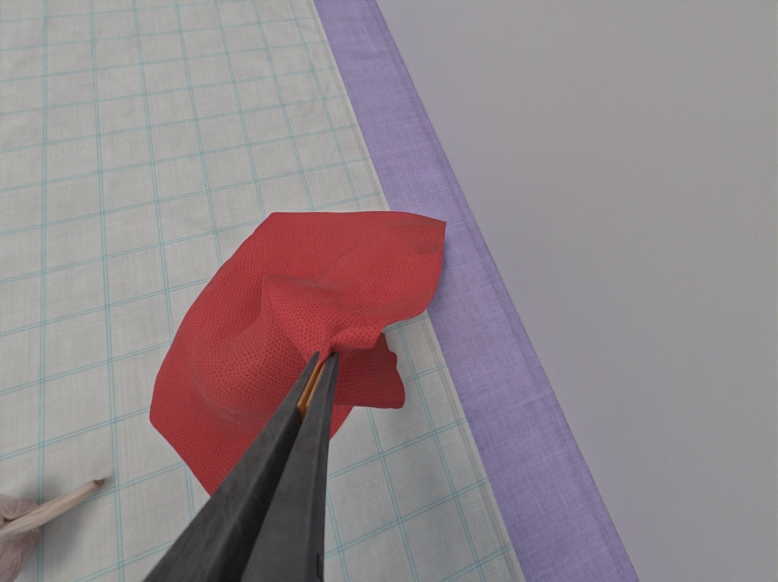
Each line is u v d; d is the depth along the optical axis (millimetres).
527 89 150
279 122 257
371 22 312
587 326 158
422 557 170
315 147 253
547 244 169
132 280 202
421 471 184
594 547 181
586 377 170
